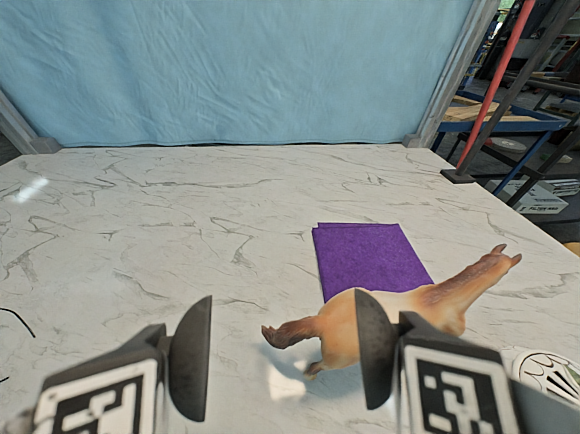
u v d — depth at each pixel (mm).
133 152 606
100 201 435
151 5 447
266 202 451
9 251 334
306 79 574
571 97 4064
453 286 162
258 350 242
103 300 280
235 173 537
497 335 263
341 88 592
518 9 6109
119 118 587
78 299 280
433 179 547
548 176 1053
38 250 337
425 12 495
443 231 401
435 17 508
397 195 487
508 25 6323
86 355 233
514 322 276
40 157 566
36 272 308
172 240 362
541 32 5680
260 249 354
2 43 458
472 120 841
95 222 389
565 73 1278
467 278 160
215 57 521
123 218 399
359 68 568
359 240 364
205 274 314
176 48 503
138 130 624
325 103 624
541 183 1584
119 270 315
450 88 585
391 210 444
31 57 483
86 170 524
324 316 163
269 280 310
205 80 556
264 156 614
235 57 520
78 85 521
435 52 564
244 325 262
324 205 449
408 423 200
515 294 306
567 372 186
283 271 323
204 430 193
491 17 480
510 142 1383
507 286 316
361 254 341
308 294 296
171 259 332
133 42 479
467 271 164
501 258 165
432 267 337
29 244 345
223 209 428
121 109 577
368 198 474
